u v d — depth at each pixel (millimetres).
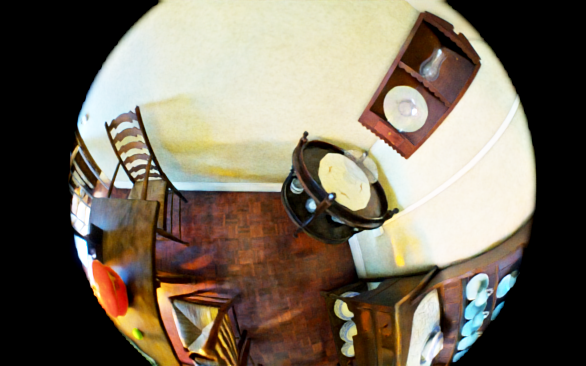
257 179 1281
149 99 381
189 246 940
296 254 1208
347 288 1012
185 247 920
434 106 518
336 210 717
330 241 1045
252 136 860
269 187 1403
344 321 828
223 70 459
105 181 634
